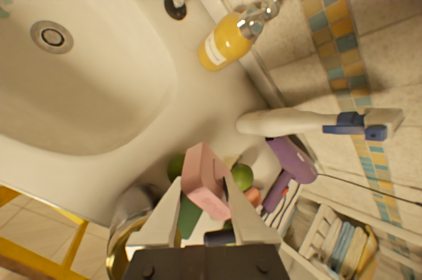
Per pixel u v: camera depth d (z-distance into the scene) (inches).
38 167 8.88
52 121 12.21
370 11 7.82
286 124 11.22
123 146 11.02
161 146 12.23
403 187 15.43
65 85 12.97
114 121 14.59
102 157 10.39
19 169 8.52
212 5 12.29
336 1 8.32
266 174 18.78
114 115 14.66
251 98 16.47
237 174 14.15
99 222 10.62
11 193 12.16
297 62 12.23
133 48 14.63
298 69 12.63
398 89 9.57
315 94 13.45
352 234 25.54
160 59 13.45
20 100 11.40
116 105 14.75
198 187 5.90
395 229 21.24
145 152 11.68
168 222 4.74
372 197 20.00
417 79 8.69
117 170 10.87
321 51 10.58
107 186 10.66
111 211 10.92
